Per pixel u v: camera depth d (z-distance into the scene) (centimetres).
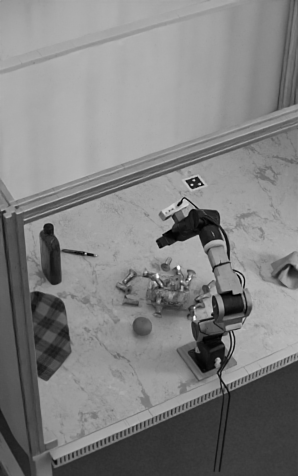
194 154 235.0
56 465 284.5
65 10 307.9
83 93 333.8
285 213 351.9
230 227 346.6
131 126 353.3
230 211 352.0
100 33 264.4
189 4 331.4
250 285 328.3
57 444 283.4
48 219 347.5
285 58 367.3
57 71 321.3
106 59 328.7
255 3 344.7
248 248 339.8
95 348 309.1
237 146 240.6
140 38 330.6
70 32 314.4
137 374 302.5
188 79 353.3
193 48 345.3
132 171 229.1
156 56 338.9
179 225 288.1
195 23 338.4
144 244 340.1
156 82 346.3
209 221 279.0
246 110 377.0
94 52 324.3
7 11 298.1
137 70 338.7
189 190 359.0
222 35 346.8
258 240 342.5
